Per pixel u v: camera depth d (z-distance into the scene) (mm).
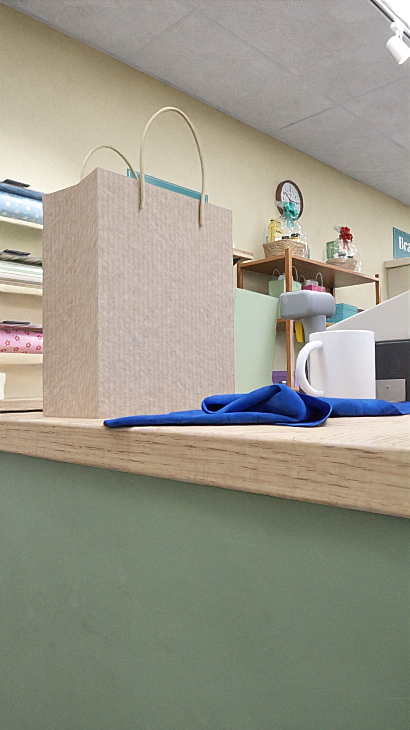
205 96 3216
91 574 472
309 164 4051
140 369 576
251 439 334
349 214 4433
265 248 3399
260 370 925
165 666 402
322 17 2527
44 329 617
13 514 577
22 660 559
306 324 920
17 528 570
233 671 354
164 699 402
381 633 282
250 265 3373
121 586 441
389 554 280
